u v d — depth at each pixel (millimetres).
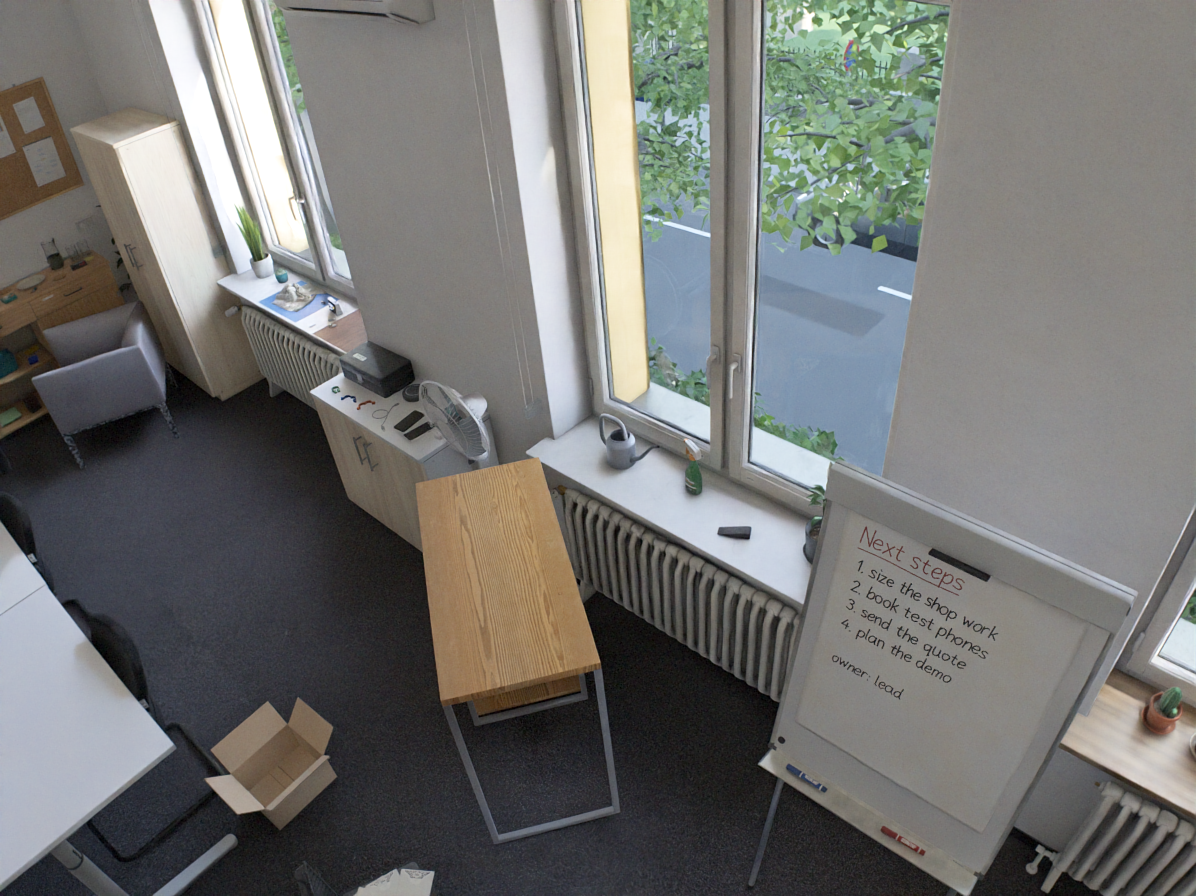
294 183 4559
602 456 3571
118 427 5477
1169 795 2194
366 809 3254
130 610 4165
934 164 2114
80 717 2794
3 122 4949
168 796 3323
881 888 2865
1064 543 2186
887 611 1993
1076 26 1524
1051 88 1624
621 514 3506
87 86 5284
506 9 2596
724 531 3161
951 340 2115
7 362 5314
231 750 3242
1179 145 1507
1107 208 1674
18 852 2385
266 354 5243
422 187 3354
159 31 4282
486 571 2893
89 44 5092
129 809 3277
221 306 5342
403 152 3314
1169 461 1860
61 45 5042
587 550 3803
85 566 4439
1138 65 1483
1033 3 1556
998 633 1804
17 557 3464
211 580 4302
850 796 2319
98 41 4955
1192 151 1496
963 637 1871
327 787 3338
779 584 2954
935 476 2379
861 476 1885
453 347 3858
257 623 4054
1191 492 1857
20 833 2438
